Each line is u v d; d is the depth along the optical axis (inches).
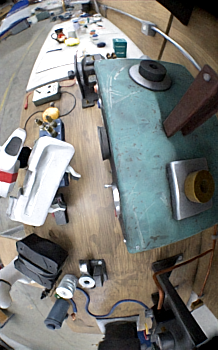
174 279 13.84
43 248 11.70
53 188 9.61
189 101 4.10
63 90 19.05
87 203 16.51
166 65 8.26
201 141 7.20
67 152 9.24
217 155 6.96
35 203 9.04
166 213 6.91
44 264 10.08
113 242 15.65
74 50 20.79
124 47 16.25
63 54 20.84
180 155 7.23
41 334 38.13
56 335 38.65
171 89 7.85
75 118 18.06
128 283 14.55
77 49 20.77
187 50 7.67
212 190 5.16
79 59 20.01
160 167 7.25
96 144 17.32
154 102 7.78
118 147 7.57
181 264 10.37
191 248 14.39
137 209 7.08
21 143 6.50
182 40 6.97
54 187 9.63
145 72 7.05
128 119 7.74
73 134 17.75
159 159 7.31
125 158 7.47
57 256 11.31
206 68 2.12
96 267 14.28
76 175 10.94
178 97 7.72
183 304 5.15
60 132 16.01
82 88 16.76
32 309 45.39
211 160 6.98
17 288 48.59
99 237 15.87
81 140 17.55
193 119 5.63
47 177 8.99
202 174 5.32
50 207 10.40
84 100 17.85
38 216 9.57
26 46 80.44
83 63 12.67
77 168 17.13
